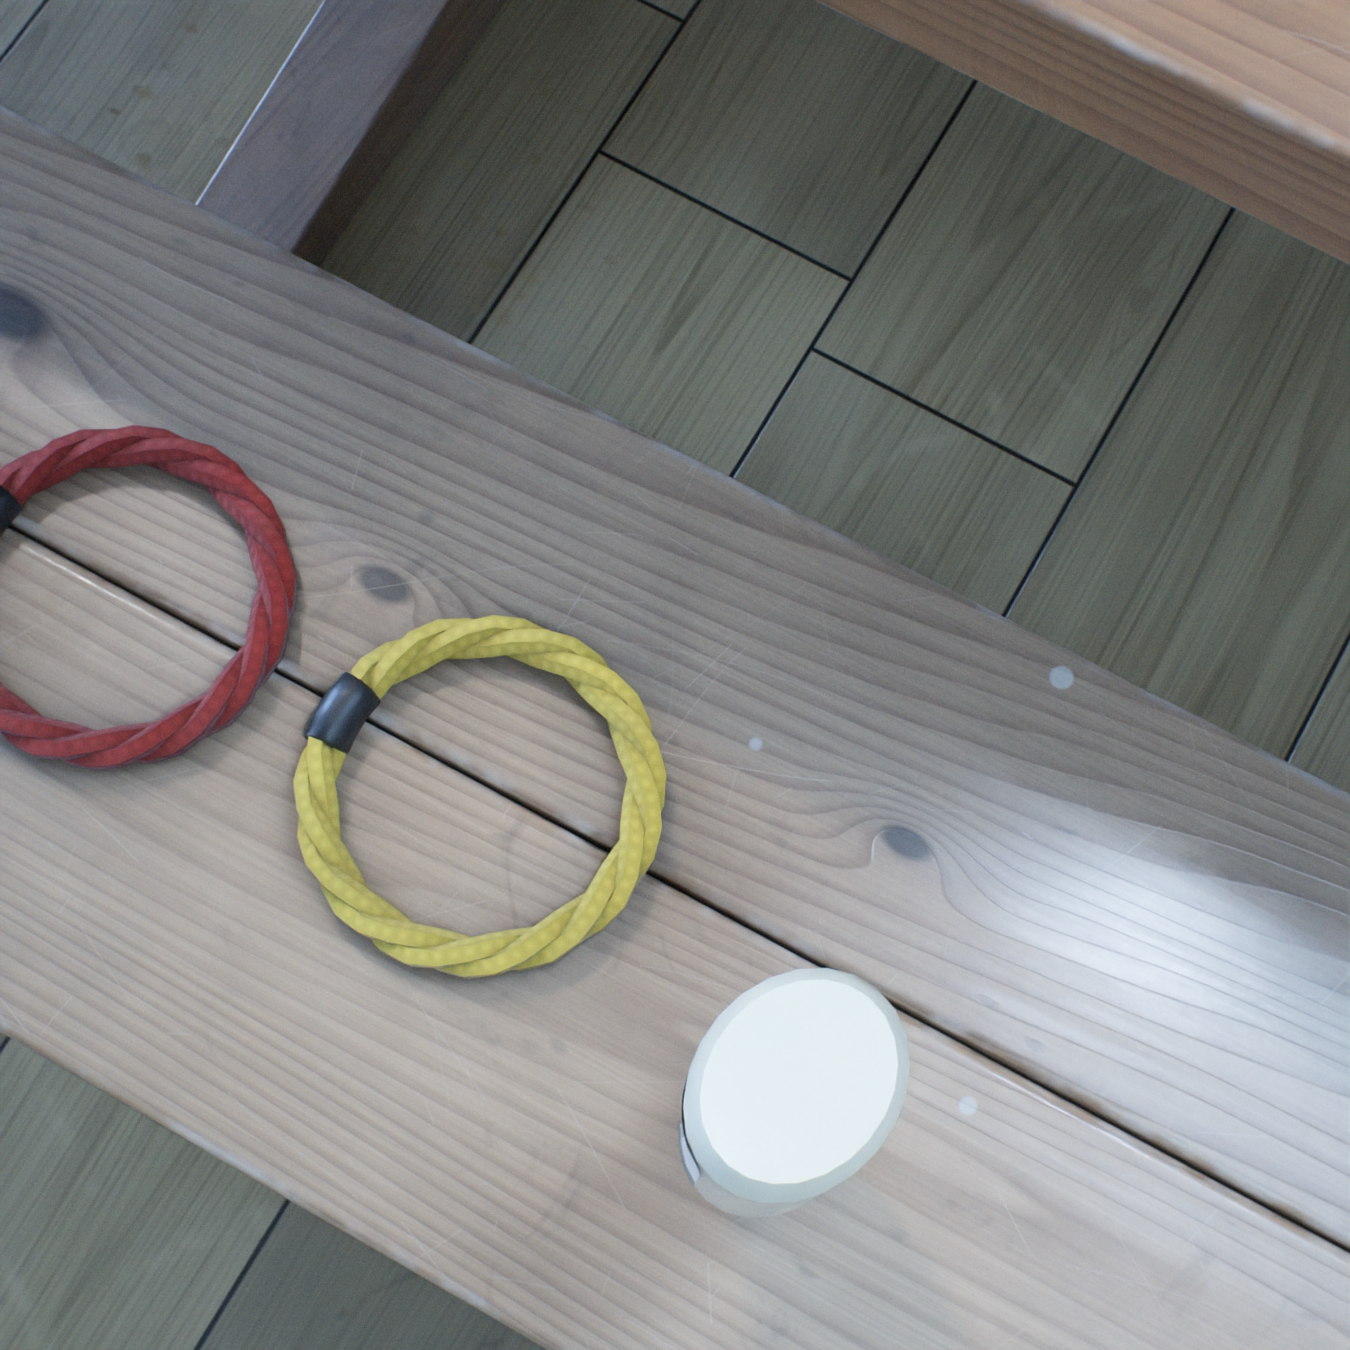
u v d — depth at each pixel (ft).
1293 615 4.047
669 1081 2.327
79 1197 3.710
